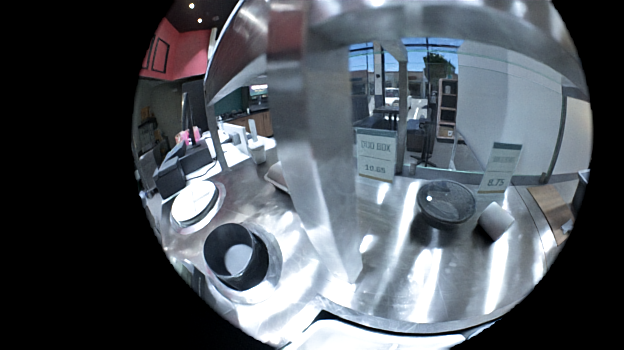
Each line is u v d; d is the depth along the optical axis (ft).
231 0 2.946
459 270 0.438
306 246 0.732
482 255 0.461
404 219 0.978
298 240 0.771
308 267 0.572
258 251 0.528
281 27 0.181
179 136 1.576
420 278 0.477
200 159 1.401
